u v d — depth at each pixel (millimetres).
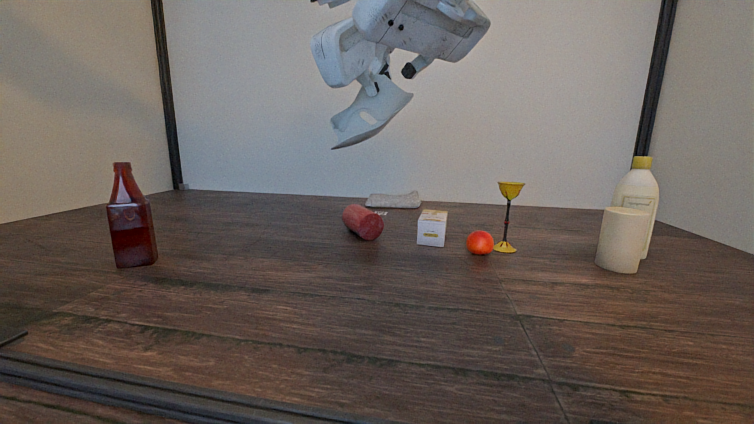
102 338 358
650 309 441
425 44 378
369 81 485
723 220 745
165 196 1215
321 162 1258
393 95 506
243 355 336
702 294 487
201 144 1335
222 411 244
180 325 387
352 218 744
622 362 333
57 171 930
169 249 647
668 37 941
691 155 848
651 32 970
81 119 988
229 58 1231
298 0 1137
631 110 1027
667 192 928
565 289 499
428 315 420
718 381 306
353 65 441
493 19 1041
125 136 1140
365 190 1250
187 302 441
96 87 1028
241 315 412
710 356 343
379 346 355
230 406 248
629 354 346
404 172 1207
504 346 358
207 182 1371
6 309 411
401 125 1170
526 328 393
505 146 1121
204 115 1304
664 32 940
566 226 876
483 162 1147
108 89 1068
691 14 866
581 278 541
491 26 1046
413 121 1159
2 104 796
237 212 976
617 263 563
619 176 1076
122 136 1128
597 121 1052
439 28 366
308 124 1233
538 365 328
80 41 970
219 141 1317
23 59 833
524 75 1061
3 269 533
